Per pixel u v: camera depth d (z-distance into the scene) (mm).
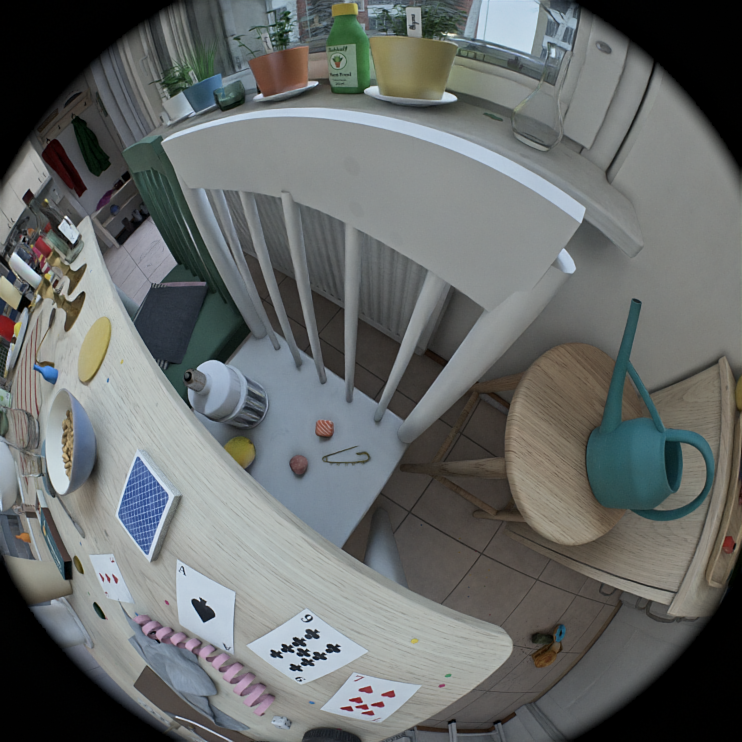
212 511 154
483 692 437
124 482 156
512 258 95
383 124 81
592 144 171
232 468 171
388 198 116
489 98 205
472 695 437
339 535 393
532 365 313
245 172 157
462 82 200
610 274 282
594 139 157
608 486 211
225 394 335
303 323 1041
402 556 750
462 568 723
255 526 153
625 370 195
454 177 82
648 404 169
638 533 203
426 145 76
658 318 247
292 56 170
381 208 126
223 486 161
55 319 238
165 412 180
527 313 112
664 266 185
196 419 196
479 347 154
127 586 114
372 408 467
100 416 176
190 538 145
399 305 640
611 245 245
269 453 441
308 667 107
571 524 233
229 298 476
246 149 132
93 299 236
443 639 119
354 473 430
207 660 87
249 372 493
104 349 198
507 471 281
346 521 402
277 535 151
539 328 505
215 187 187
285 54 161
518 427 280
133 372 193
